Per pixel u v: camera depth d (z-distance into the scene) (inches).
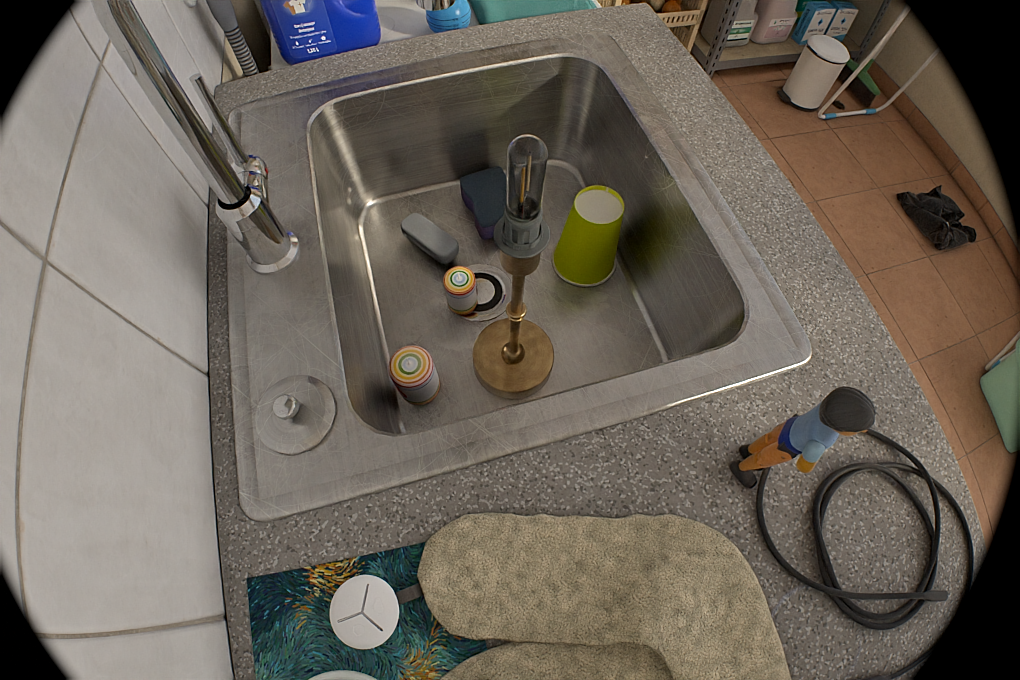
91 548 8.58
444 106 23.47
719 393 15.18
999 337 53.94
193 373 14.88
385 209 27.18
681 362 15.56
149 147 14.95
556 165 28.35
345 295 19.07
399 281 25.09
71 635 7.20
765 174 19.18
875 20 68.85
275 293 17.00
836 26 71.59
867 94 70.70
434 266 25.45
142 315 12.73
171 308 14.44
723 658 11.39
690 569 12.28
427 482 14.19
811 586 12.37
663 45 23.05
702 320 19.49
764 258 17.37
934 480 13.47
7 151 8.12
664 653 11.30
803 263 17.26
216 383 15.66
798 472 14.02
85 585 8.06
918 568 12.54
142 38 9.46
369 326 21.96
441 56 22.80
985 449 47.72
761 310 16.33
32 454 7.72
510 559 12.94
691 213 18.52
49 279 9.25
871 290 57.23
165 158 16.01
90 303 10.56
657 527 13.19
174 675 9.67
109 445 10.08
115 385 10.85
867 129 70.29
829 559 12.52
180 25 19.19
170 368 13.58
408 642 12.33
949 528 12.96
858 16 73.47
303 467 14.34
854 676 11.42
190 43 20.16
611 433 14.71
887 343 15.78
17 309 8.12
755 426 14.68
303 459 14.45
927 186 65.18
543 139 27.01
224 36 25.85
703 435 14.61
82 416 9.43
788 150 67.78
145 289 13.17
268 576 13.06
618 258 25.38
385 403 20.59
